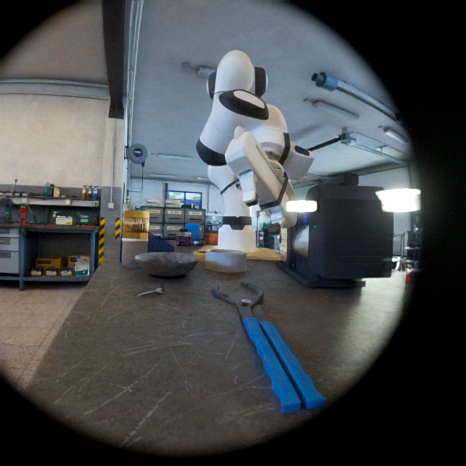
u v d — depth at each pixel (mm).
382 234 300
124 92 3164
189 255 528
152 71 3177
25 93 3125
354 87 3067
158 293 344
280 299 324
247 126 422
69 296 2510
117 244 1071
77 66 2989
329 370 147
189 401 124
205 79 3348
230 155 310
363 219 307
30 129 3172
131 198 10972
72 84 3312
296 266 496
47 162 3241
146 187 11184
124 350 181
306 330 219
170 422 107
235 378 147
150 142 6248
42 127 3222
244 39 2458
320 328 222
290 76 3091
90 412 108
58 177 3283
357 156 6365
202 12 2090
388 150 5469
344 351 171
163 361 168
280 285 404
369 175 7363
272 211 377
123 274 461
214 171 853
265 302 312
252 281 434
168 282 411
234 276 474
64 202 3121
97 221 3332
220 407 119
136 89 3664
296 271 482
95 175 3433
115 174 3229
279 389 124
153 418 109
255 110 400
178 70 3146
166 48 2687
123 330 217
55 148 3275
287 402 110
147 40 2541
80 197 3350
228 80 542
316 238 344
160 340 201
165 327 229
